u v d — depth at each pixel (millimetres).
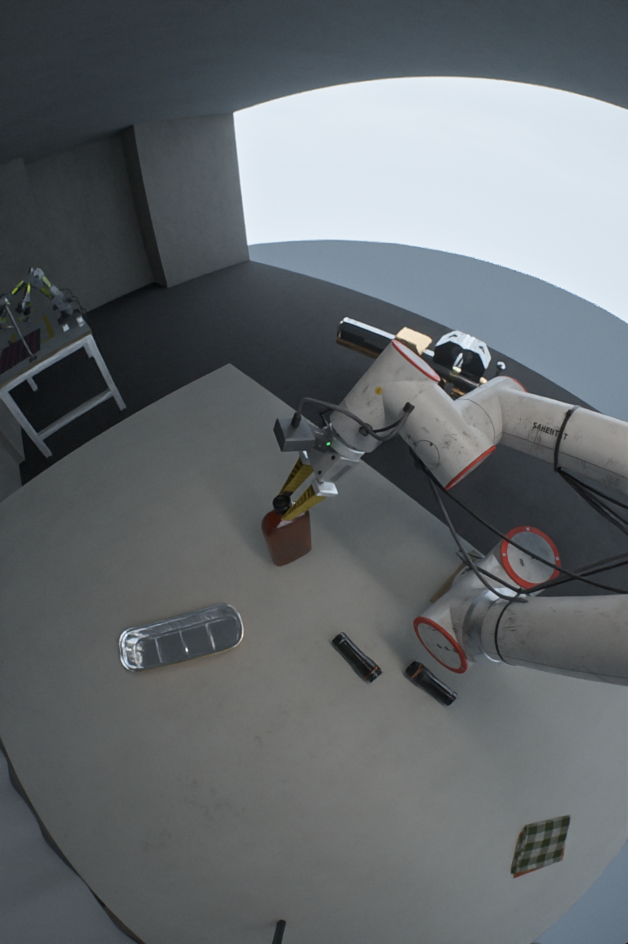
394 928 162
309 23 656
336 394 2352
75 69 573
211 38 719
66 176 2470
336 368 2565
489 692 493
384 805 372
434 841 306
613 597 218
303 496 516
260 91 1961
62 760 381
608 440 257
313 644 586
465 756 417
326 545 725
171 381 2557
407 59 1067
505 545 468
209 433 963
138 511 791
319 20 623
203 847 307
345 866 288
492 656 339
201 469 875
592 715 407
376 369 393
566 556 1466
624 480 245
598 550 1459
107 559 702
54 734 417
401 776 408
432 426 354
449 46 745
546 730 416
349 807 375
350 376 2491
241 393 1080
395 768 420
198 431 971
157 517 780
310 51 1046
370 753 444
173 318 3394
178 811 356
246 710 502
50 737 410
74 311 1926
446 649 411
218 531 753
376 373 391
